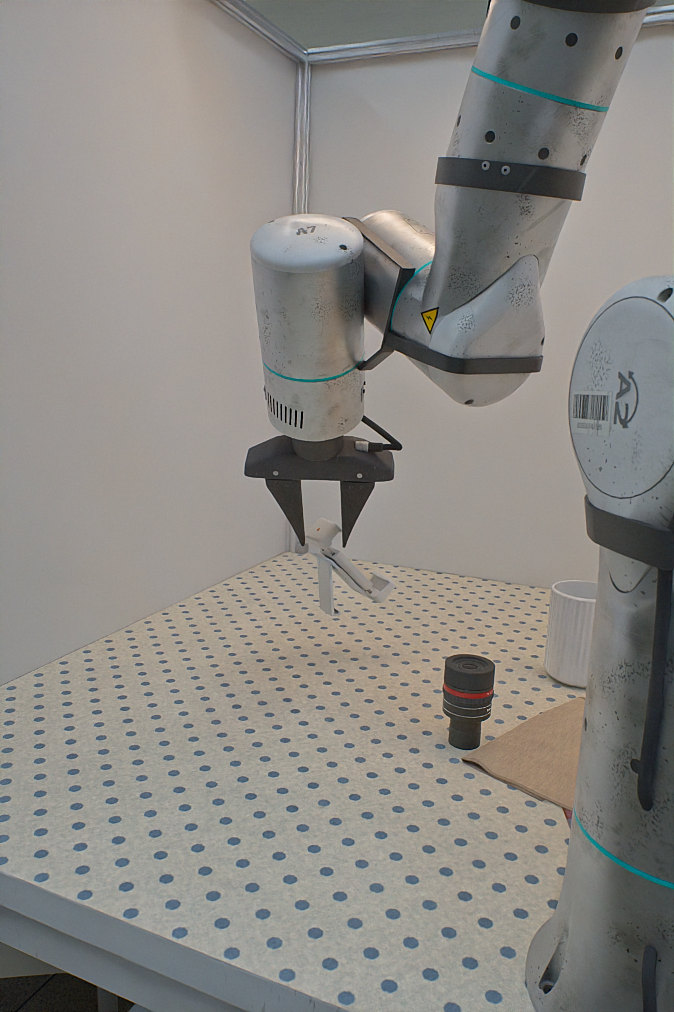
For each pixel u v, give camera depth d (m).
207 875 0.577
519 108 0.534
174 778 0.703
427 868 0.593
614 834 0.420
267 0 1.568
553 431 1.258
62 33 0.845
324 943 0.515
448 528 1.359
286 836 0.626
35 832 0.619
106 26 0.904
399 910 0.548
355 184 1.321
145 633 1.046
